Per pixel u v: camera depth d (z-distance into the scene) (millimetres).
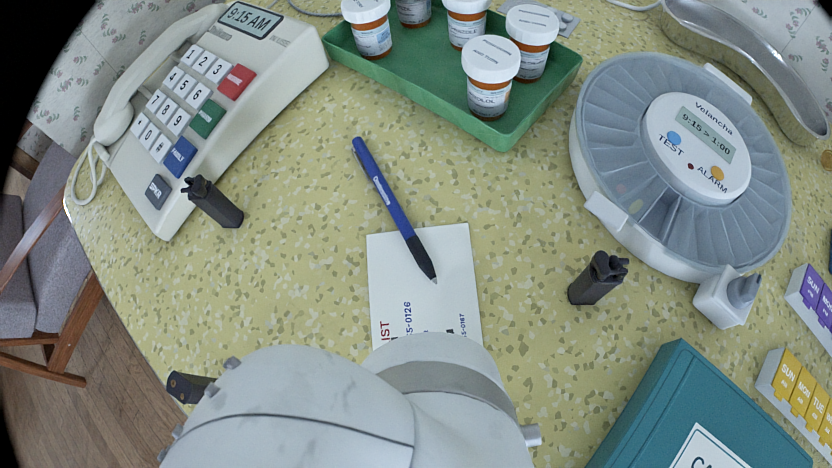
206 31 315
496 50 264
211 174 308
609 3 374
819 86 334
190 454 59
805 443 263
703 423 242
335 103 340
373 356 204
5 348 1042
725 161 271
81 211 329
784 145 331
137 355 1035
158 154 287
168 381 216
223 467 56
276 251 309
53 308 759
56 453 947
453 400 138
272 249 309
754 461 233
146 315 299
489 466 110
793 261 301
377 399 93
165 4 352
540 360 287
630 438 242
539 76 329
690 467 235
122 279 308
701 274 273
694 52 358
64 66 269
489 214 312
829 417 244
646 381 269
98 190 334
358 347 291
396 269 301
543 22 273
